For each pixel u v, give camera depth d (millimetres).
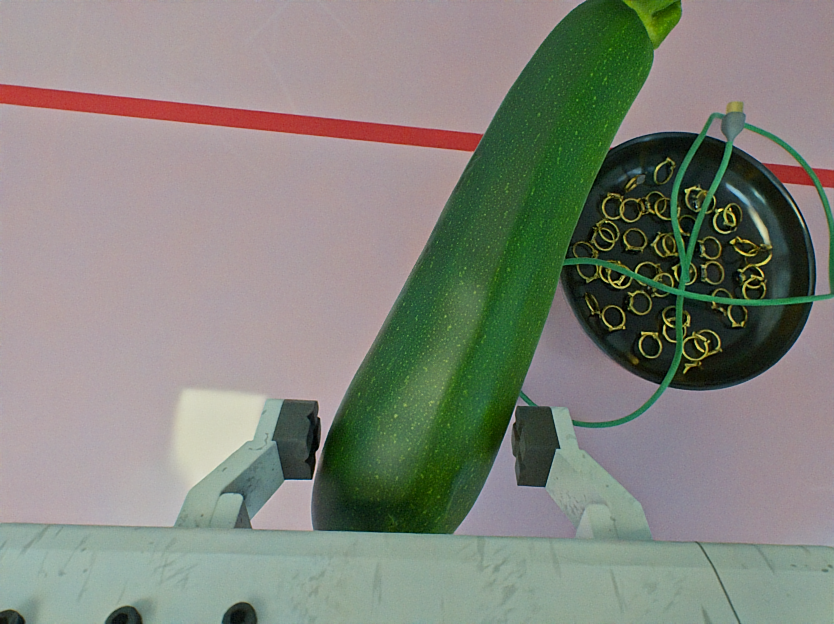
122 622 97
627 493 133
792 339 417
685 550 114
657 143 446
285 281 440
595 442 436
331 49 477
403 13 487
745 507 435
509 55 488
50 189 439
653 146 449
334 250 447
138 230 439
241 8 477
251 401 423
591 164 156
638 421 441
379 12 486
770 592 107
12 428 408
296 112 465
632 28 150
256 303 436
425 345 149
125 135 451
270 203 450
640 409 404
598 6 153
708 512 433
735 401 449
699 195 465
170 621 100
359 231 451
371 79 475
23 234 432
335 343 435
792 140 493
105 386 417
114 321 426
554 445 145
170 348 425
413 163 464
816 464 445
